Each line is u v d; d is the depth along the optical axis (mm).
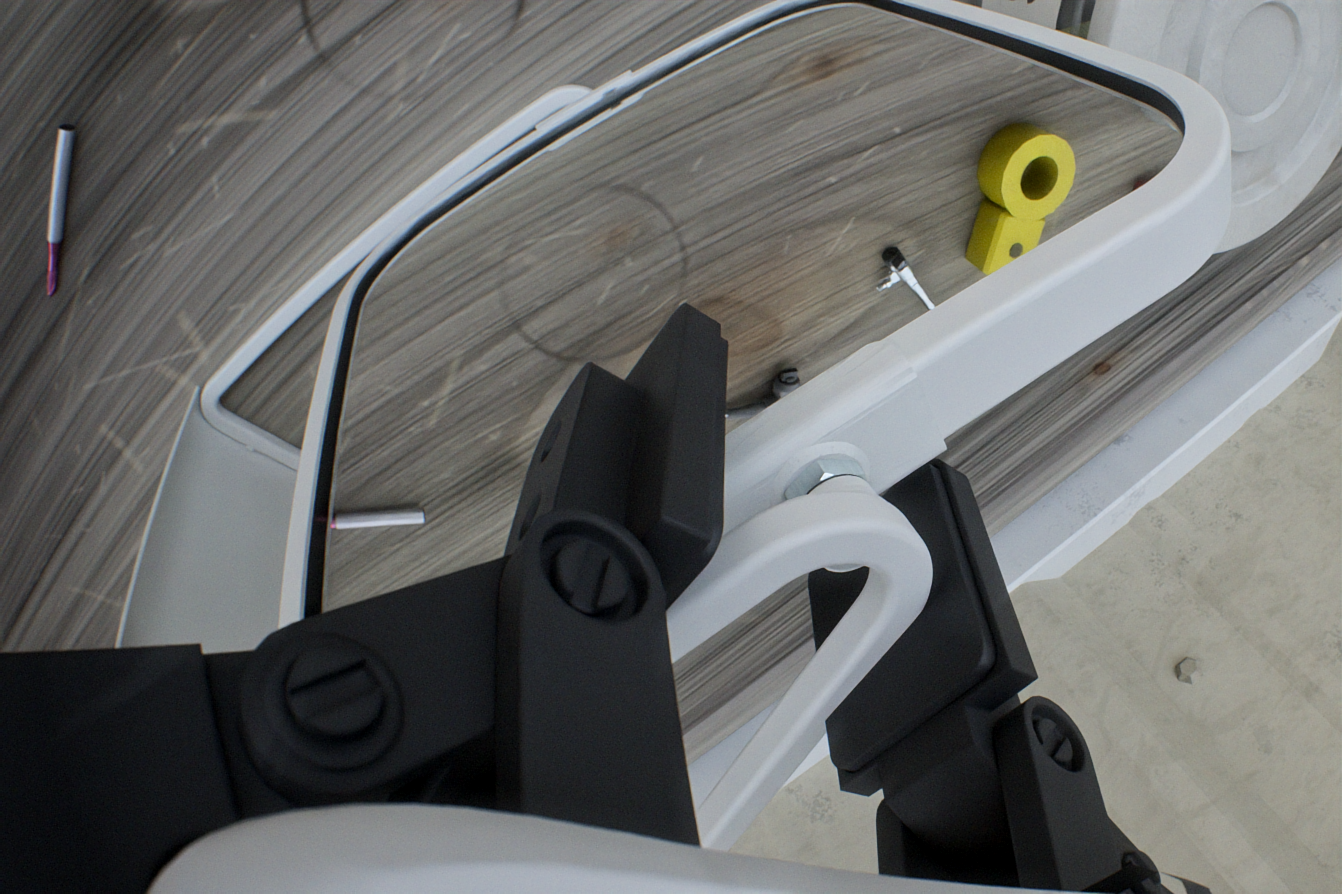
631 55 225
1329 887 242
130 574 195
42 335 136
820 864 309
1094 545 358
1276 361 363
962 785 85
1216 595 327
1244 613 317
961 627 91
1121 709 295
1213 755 287
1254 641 311
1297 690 294
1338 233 351
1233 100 253
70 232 131
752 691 304
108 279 148
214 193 163
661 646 54
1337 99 280
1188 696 307
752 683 305
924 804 87
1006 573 343
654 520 60
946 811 87
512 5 193
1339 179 372
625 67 227
